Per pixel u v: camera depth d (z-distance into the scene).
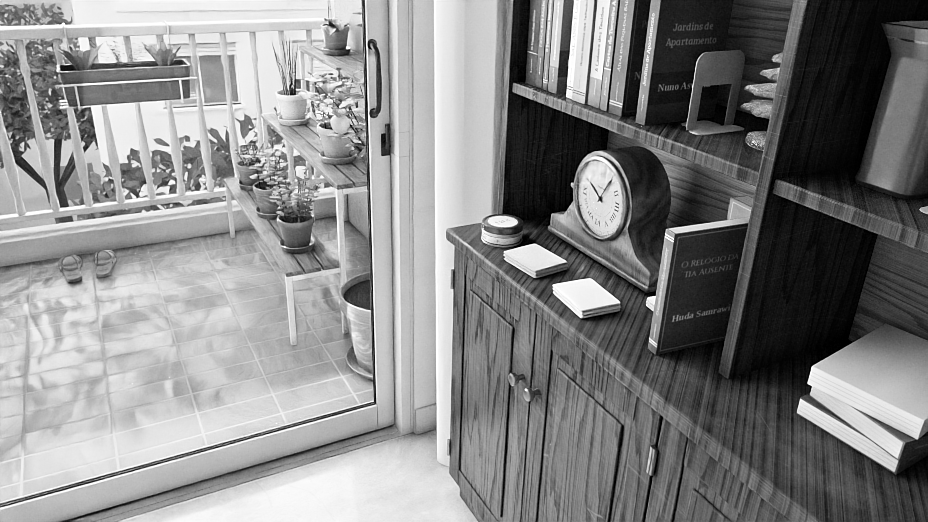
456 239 1.631
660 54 1.216
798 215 1.064
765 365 1.174
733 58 1.220
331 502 1.970
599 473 1.291
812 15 0.921
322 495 1.993
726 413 1.059
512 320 1.494
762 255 1.060
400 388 2.169
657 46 1.207
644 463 1.170
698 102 1.220
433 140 1.891
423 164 1.904
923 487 0.929
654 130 1.230
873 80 1.027
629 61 1.276
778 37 1.288
